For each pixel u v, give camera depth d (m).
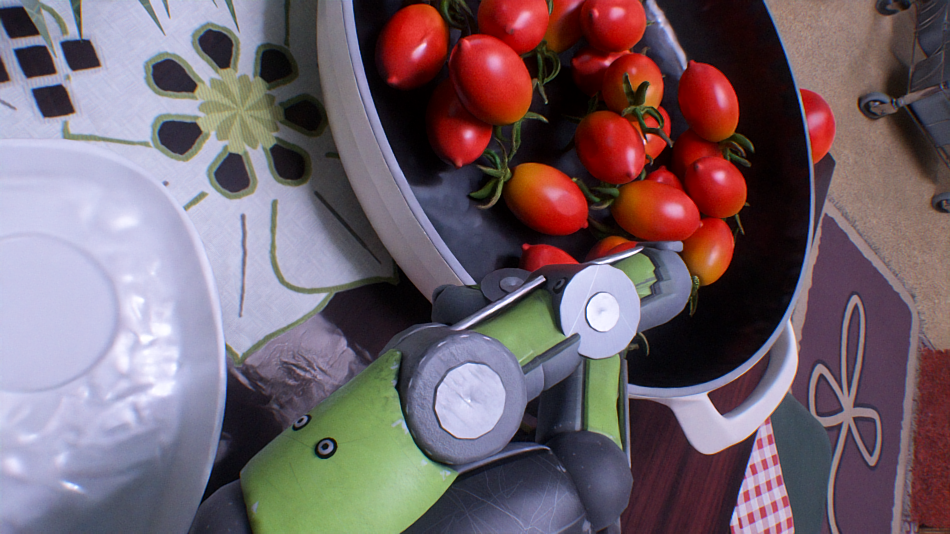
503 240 0.326
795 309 1.561
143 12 0.253
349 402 0.114
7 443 0.200
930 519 1.678
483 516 0.110
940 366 1.858
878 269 1.844
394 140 0.301
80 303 0.220
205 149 0.257
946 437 1.744
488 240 0.321
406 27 0.283
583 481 0.120
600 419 0.132
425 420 0.113
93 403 0.216
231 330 0.250
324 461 0.106
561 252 0.314
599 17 0.324
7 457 0.200
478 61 0.259
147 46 0.251
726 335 0.363
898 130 2.137
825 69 1.917
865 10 2.172
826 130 0.447
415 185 0.303
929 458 1.748
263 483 0.106
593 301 0.128
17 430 0.202
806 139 0.407
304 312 0.267
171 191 0.247
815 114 0.444
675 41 0.439
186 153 0.253
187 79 0.259
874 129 2.032
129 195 0.233
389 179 0.235
